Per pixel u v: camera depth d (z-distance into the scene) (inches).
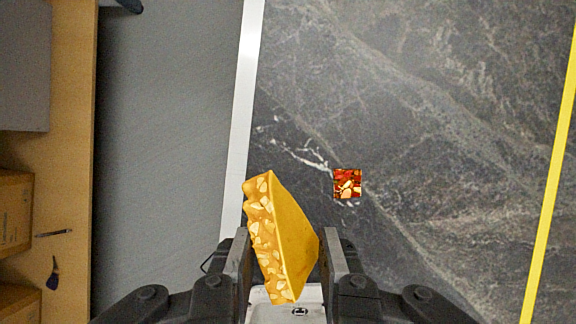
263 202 5.09
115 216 49.24
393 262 18.30
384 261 18.34
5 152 40.57
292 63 17.83
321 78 17.78
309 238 5.76
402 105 17.56
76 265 41.07
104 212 49.32
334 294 4.19
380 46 17.40
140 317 3.28
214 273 4.05
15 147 40.40
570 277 17.61
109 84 47.61
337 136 17.97
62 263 41.20
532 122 17.11
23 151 40.36
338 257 4.53
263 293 18.67
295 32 17.68
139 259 49.51
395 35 17.29
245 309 4.50
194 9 45.74
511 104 17.12
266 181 5.23
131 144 48.10
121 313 3.33
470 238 17.86
